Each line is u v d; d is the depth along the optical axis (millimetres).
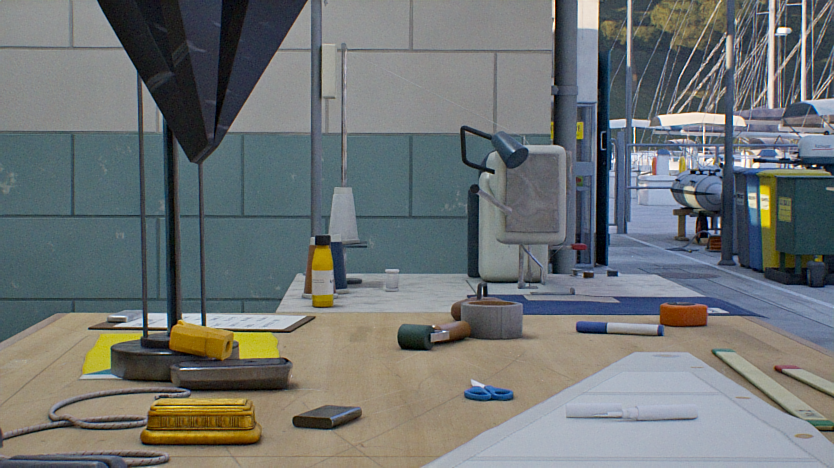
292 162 4479
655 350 2376
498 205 3129
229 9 461
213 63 424
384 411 1812
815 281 13205
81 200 4473
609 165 15303
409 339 2363
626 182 21467
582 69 15275
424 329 2357
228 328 2603
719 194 18467
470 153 4488
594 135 14600
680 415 1761
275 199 4483
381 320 2771
